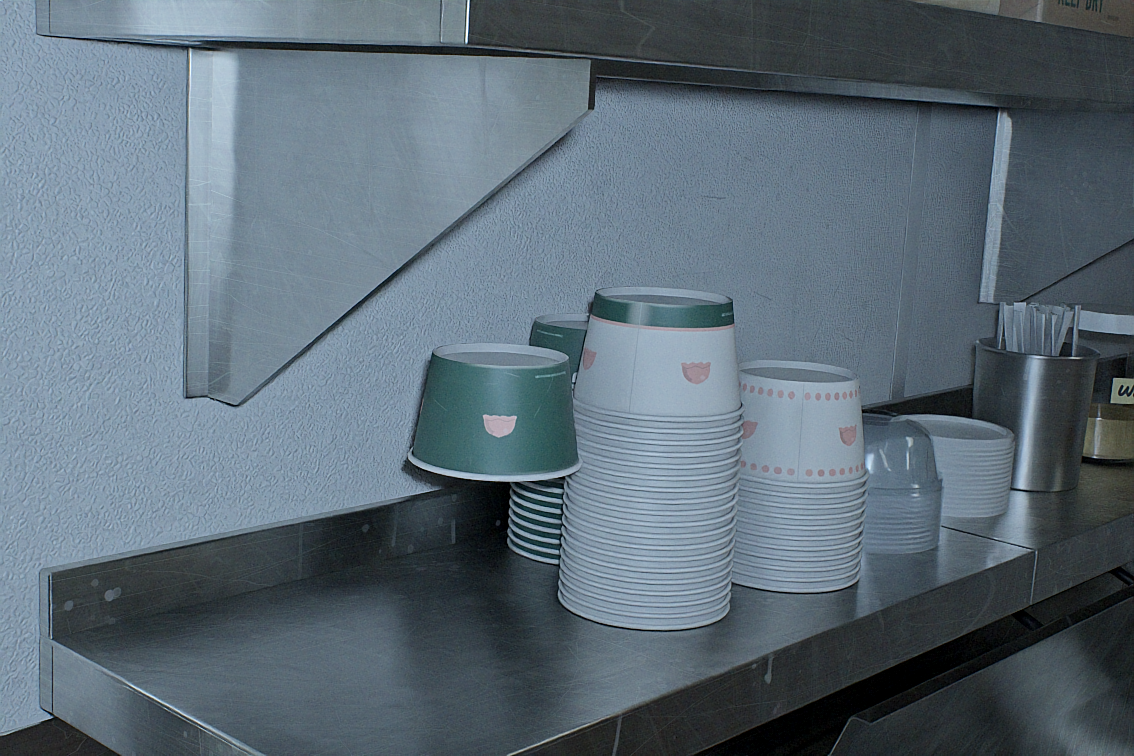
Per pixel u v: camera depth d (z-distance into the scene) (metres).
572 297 1.057
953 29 0.767
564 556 0.865
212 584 0.841
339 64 0.727
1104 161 1.380
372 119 0.715
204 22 0.632
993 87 0.807
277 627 0.807
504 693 0.735
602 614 0.843
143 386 0.816
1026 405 1.190
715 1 0.625
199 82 0.793
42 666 0.780
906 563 0.989
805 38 0.675
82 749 0.811
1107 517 1.136
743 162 1.176
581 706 0.725
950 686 1.219
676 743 0.760
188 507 0.850
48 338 0.771
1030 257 1.437
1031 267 1.438
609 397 0.825
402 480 0.966
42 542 0.787
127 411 0.812
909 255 1.378
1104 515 1.141
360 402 0.930
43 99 0.749
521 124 0.649
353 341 0.918
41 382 0.772
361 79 0.717
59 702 0.771
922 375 1.435
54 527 0.791
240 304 0.800
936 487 1.115
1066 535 1.079
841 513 0.915
